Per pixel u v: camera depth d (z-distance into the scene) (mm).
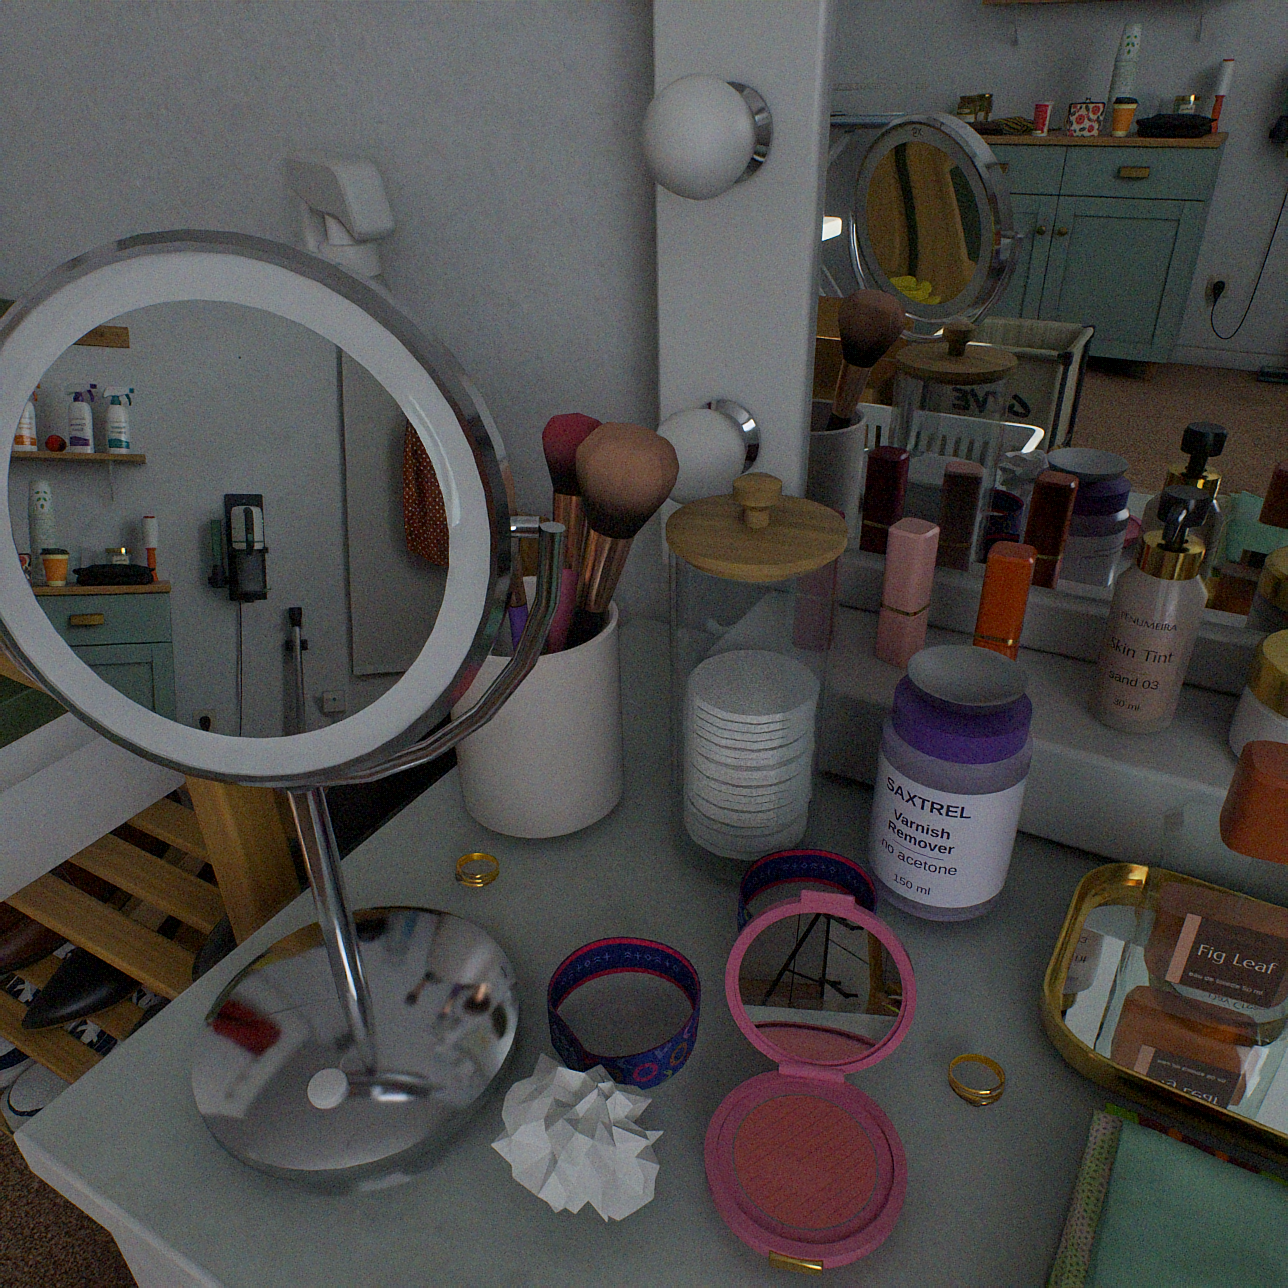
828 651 508
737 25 441
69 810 733
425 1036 353
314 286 242
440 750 301
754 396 517
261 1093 336
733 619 658
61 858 737
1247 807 323
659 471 390
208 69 671
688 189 435
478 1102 341
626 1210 300
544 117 566
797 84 440
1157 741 437
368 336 245
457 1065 344
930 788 383
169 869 731
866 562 530
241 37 646
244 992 373
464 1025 358
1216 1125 327
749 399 519
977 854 395
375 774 306
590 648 425
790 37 433
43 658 275
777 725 408
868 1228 300
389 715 277
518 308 633
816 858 431
